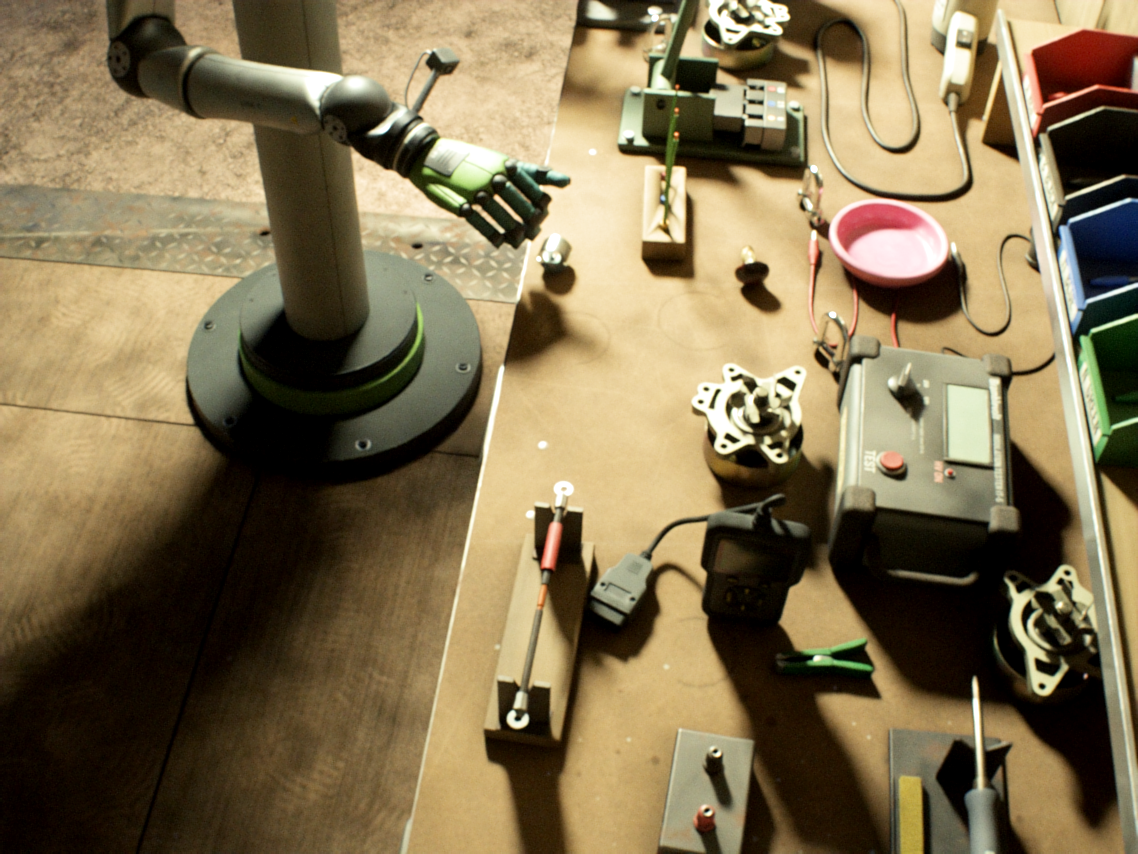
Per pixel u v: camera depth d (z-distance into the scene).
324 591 2.197
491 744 1.043
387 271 2.492
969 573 1.090
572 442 1.246
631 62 1.648
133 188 2.874
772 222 1.454
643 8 1.705
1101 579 0.945
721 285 1.387
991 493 1.108
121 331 2.582
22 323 2.594
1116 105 1.243
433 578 2.218
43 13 3.344
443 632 2.150
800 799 1.014
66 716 2.031
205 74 1.446
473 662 1.091
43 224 2.786
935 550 1.114
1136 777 0.837
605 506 1.198
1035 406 1.283
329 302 2.307
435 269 2.704
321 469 2.331
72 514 2.289
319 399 2.350
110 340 2.565
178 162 2.933
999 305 1.375
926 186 1.500
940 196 1.481
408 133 1.337
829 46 1.682
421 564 2.236
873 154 1.537
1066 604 1.036
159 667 2.095
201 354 2.477
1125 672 0.901
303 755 2.001
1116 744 0.872
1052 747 1.042
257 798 1.952
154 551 2.242
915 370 1.200
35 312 2.614
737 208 1.468
